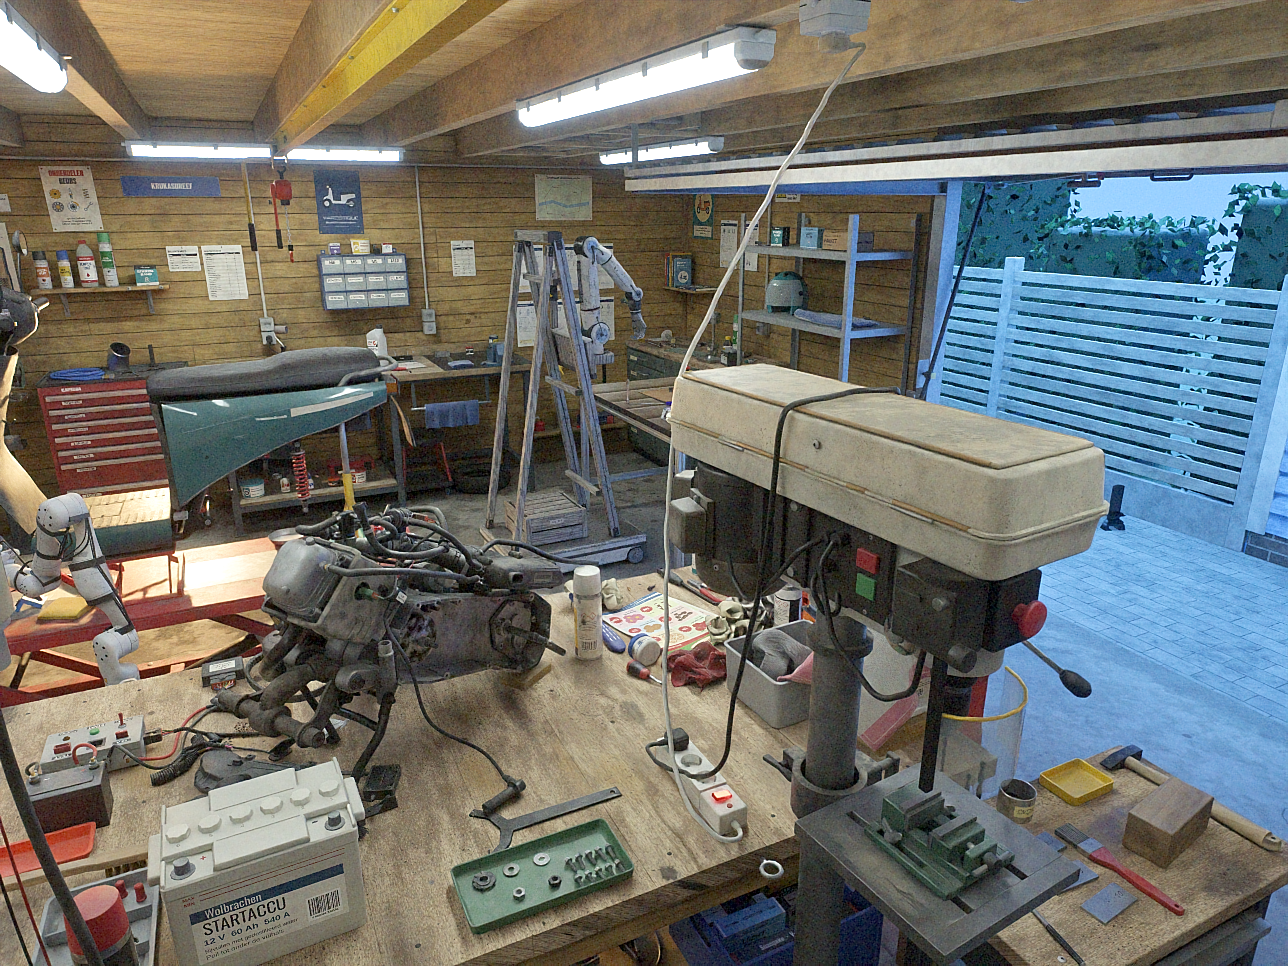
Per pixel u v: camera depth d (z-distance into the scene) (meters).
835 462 0.997
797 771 1.249
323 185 5.198
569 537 4.420
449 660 1.679
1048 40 1.664
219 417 2.939
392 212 5.418
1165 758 2.942
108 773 1.551
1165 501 5.024
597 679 1.854
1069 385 5.496
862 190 3.852
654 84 1.814
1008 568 0.844
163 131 4.769
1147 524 5.097
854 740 1.207
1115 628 3.847
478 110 2.947
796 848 1.404
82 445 4.593
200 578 3.194
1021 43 1.694
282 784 1.240
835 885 1.275
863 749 1.612
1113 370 5.205
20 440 4.581
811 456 1.031
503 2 0.995
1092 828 1.477
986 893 1.011
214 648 3.697
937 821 1.099
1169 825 1.383
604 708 1.747
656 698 1.781
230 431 2.961
